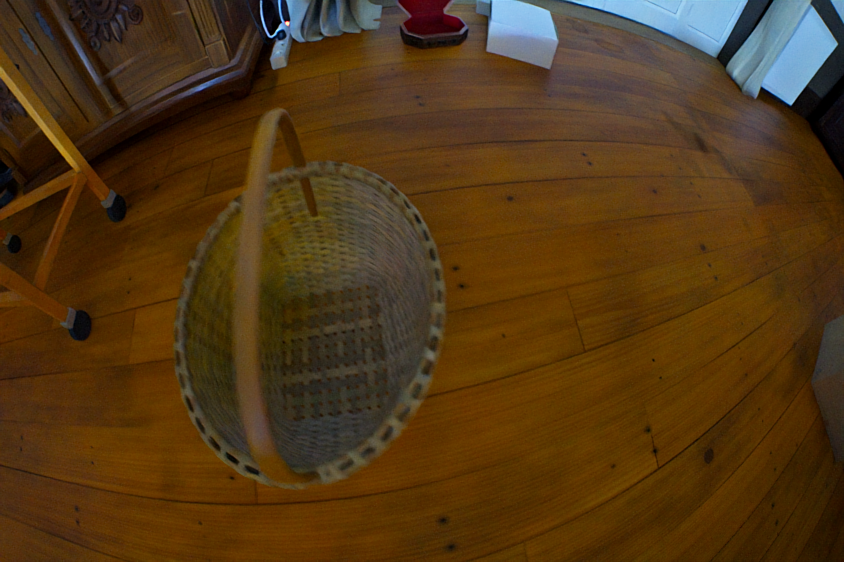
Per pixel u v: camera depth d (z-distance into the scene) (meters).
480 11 1.084
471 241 0.637
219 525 0.402
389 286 0.556
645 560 0.388
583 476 0.461
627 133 0.833
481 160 0.730
